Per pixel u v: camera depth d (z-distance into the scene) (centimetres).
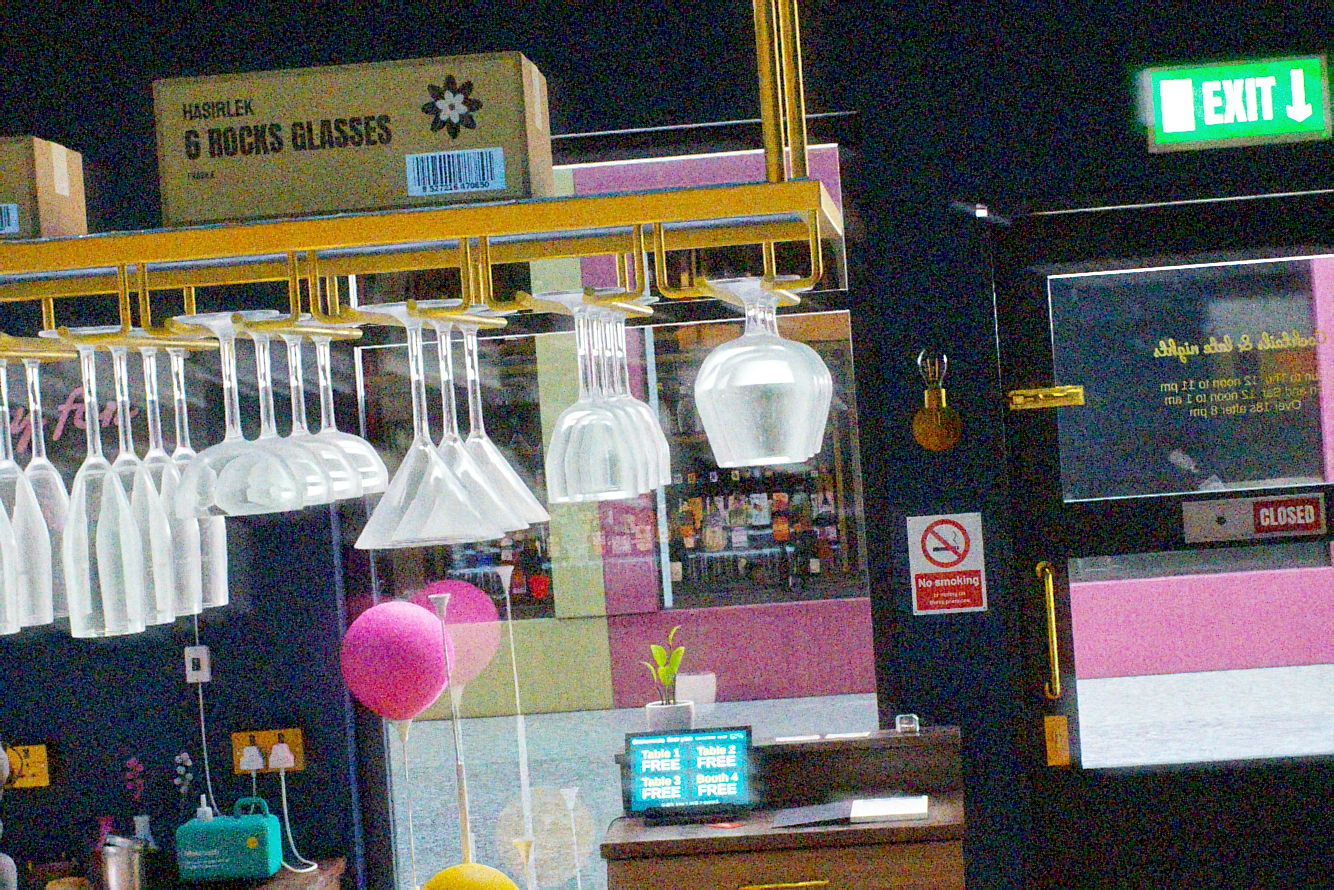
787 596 602.1
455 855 610.0
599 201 195.6
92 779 603.4
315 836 599.3
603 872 607.2
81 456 601.9
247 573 599.3
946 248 584.2
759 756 575.2
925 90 583.8
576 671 606.6
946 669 586.2
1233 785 601.1
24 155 212.2
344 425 606.9
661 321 600.5
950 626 585.9
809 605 601.7
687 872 536.8
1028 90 581.9
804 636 602.0
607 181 603.5
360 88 208.1
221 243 198.1
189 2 597.5
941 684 586.4
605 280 604.1
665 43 588.5
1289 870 600.9
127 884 565.3
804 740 570.5
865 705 601.1
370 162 208.2
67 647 603.2
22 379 602.7
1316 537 598.2
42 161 214.7
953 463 585.1
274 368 597.7
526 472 606.6
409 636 568.5
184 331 196.0
